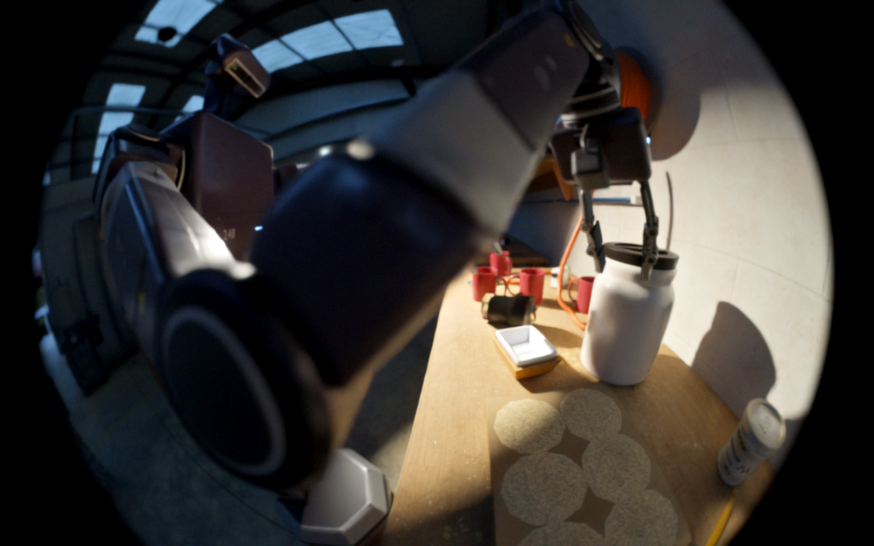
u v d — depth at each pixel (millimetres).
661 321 237
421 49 2918
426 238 61
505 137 74
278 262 59
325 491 542
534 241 1666
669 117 267
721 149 148
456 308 696
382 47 2850
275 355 50
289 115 4063
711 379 196
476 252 66
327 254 60
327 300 60
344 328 60
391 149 59
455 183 64
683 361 280
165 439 528
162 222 65
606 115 121
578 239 940
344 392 67
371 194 60
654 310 238
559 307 640
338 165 61
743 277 147
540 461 195
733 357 149
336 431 58
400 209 60
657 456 139
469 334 545
